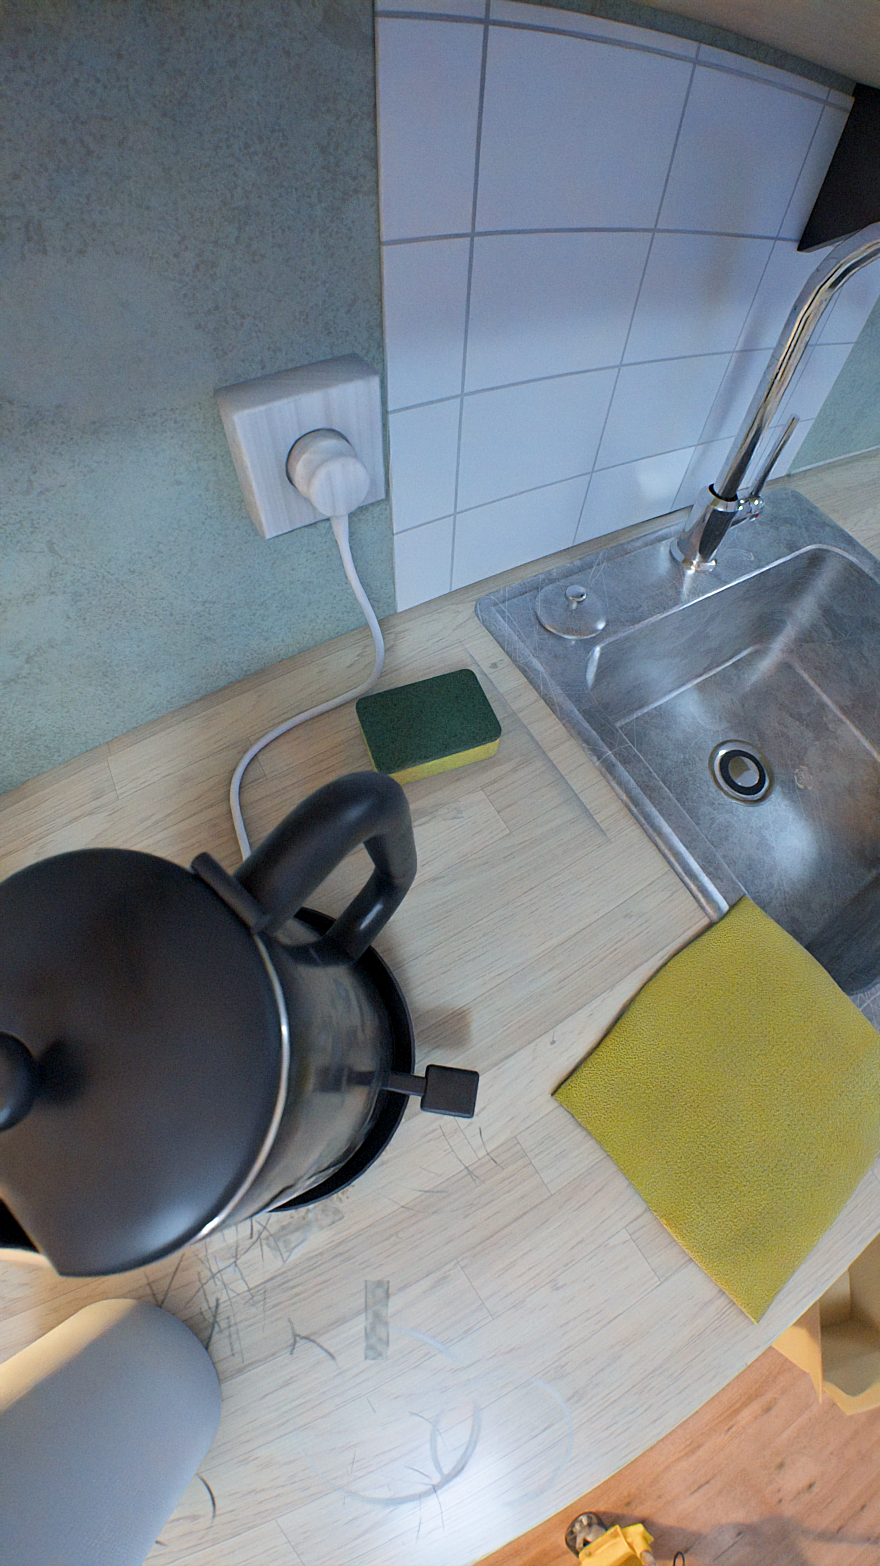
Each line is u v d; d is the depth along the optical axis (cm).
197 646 39.6
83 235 17.1
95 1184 10.8
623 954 35.7
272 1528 18.2
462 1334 24.5
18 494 24.0
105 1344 19.1
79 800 38.9
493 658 47.1
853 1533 60.2
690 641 58.9
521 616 49.2
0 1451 11.0
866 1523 60.9
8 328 18.2
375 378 26.9
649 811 40.5
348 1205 27.7
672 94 21.7
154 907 14.3
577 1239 27.3
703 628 58.2
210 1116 11.9
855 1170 28.5
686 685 68.2
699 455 52.5
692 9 16.0
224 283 21.8
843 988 37.3
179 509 30.3
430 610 49.4
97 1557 10.0
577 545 54.8
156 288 20.4
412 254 24.6
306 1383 22.6
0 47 10.5
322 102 17.1
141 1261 10.4
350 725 43.2
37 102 12.5
